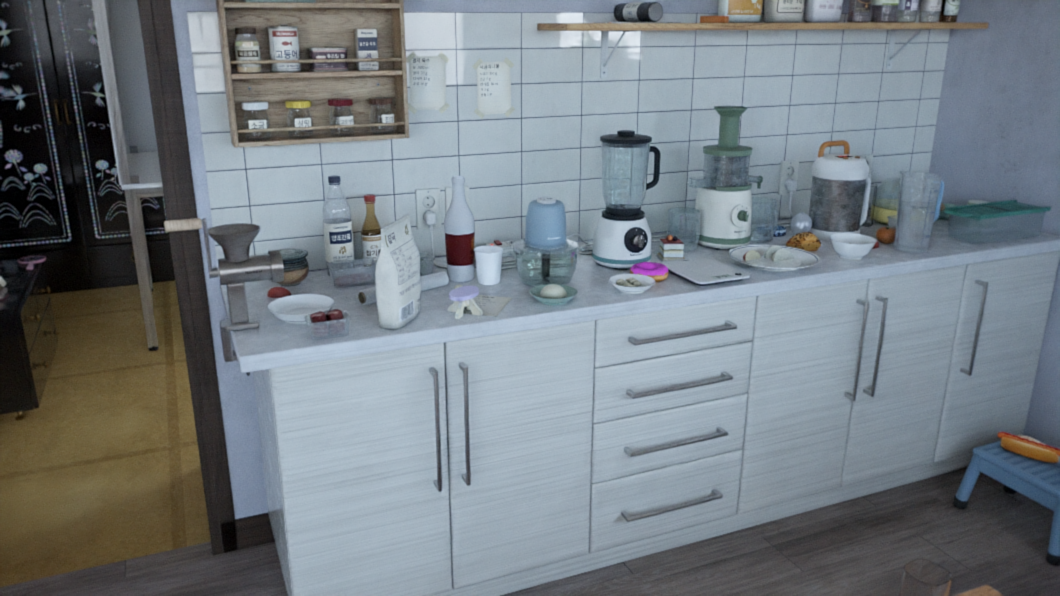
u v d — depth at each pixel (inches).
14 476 116.00
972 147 119.02
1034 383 114.63
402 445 78.45
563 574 94.35
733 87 108.52
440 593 85.22
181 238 87.15
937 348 104.06
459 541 84.13
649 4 92.03
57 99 182.26
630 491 91.09
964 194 121.16
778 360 94.12
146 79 184.60
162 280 203.00
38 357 136.82
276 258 75.07
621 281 87.17
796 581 93.98
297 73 83.84
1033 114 110.07
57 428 129.73
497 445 82.61
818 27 101.63
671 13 102.00
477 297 84.33
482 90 95.30
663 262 94.06
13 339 127.59
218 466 95.77
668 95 105.10
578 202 104.44
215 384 92.93
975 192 119.46
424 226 96.98
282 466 74.43
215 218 88.05
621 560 97.19
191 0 81.46
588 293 85.63
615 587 93.02
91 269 194.65
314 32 86.55
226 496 97.19
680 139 107.63
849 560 97.63
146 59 81.19
